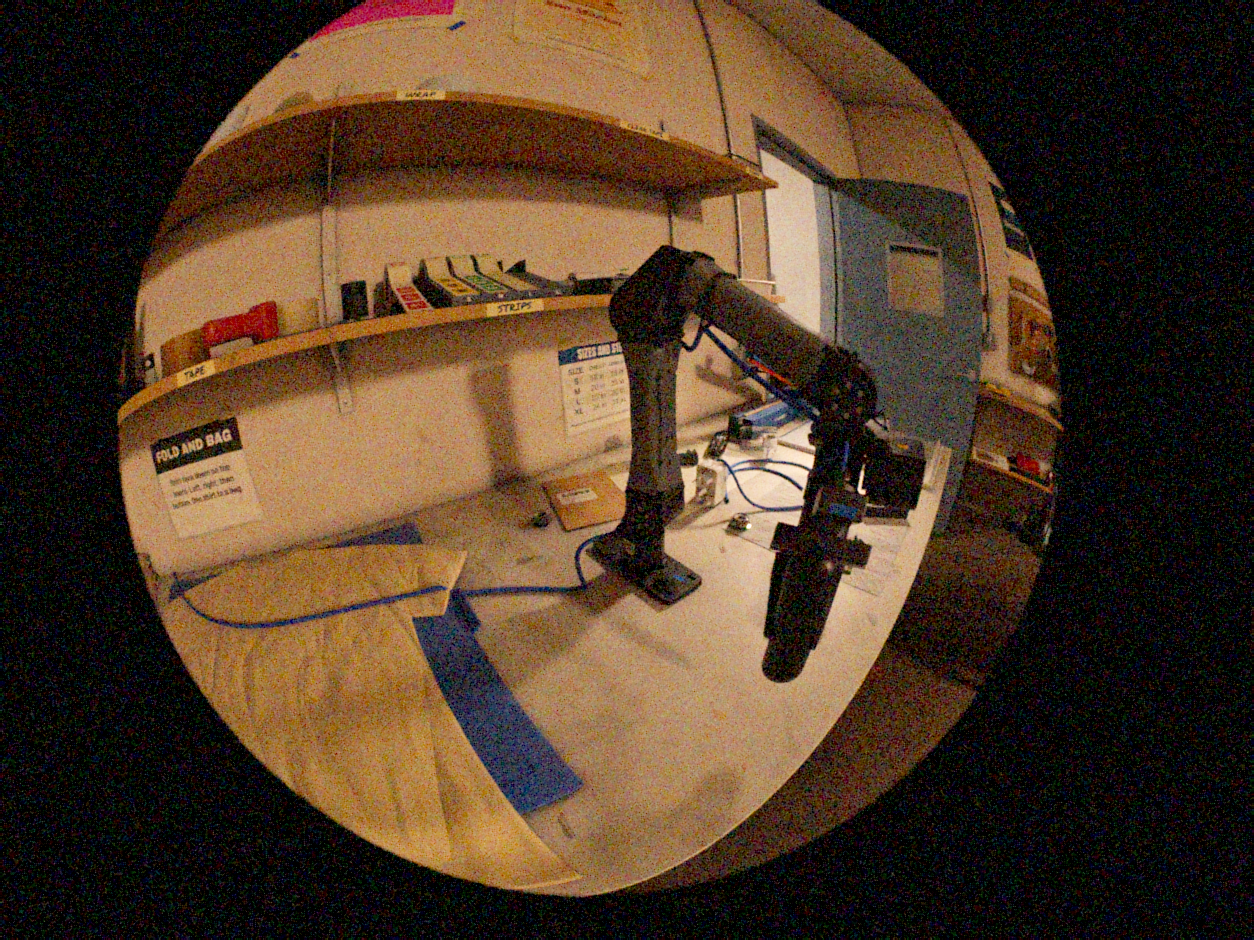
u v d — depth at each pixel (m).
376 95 0.318
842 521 0.272
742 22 1.017
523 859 0.150
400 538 0.657
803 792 0.613
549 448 0.945
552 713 0.339
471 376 0.792
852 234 1.695
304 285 0.549
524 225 0.778
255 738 0.166
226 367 0.307
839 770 0.637
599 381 0.989
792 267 2.745
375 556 0.589
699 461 0.944
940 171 1.365
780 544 0.327
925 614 1.157
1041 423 1.096
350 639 0.400
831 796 0.533
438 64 0.541
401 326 0.436
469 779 0.239
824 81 1.541
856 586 0.457
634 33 0.767
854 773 0.585
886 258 1.591
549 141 0.591
